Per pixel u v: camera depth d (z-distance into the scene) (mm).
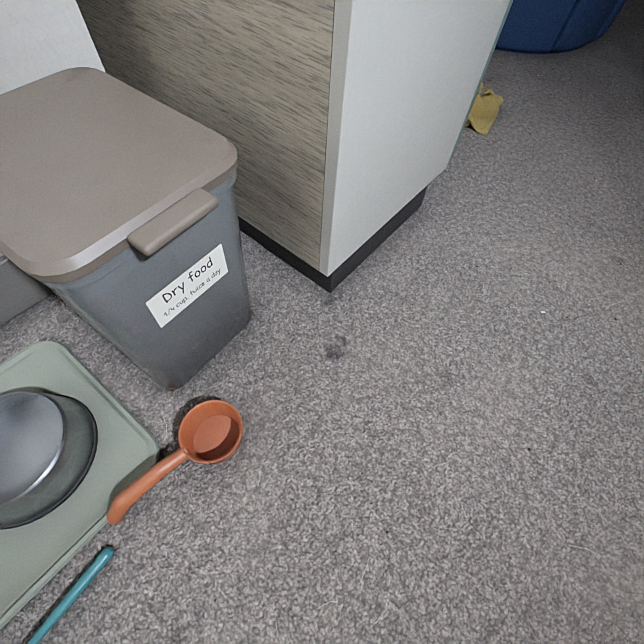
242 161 461
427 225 643
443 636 349
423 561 380
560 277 593
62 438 379
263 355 496
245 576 366
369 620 352
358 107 329
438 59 394
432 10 331
